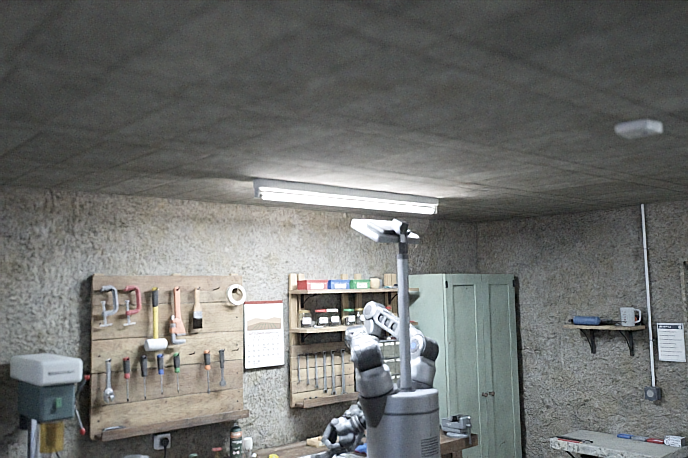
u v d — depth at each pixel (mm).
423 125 2123
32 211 3164
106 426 3254
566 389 4711
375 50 1448
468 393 4531
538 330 4900
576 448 4194
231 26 1301
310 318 4019
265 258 4011
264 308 3956
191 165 2709
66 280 3237
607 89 1773
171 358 3505
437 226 5068
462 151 2542
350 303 4427
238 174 2938
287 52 1449
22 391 2918
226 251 3839
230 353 3739
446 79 1660
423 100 1841
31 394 2824
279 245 4084
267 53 1453
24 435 3060
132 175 2909
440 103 1874
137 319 3402
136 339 3389
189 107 1862
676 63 1575
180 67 1531
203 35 1344
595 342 4568
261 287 3972
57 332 3192
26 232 3136
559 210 4606
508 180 3259
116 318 3331
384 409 3069
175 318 3479
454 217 4923
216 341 3688
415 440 3034
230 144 2339
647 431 4269
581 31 1364
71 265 3256
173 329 3462
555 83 1711
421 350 3314
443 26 1323
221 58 1478
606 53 1497
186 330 3575
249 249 3942
